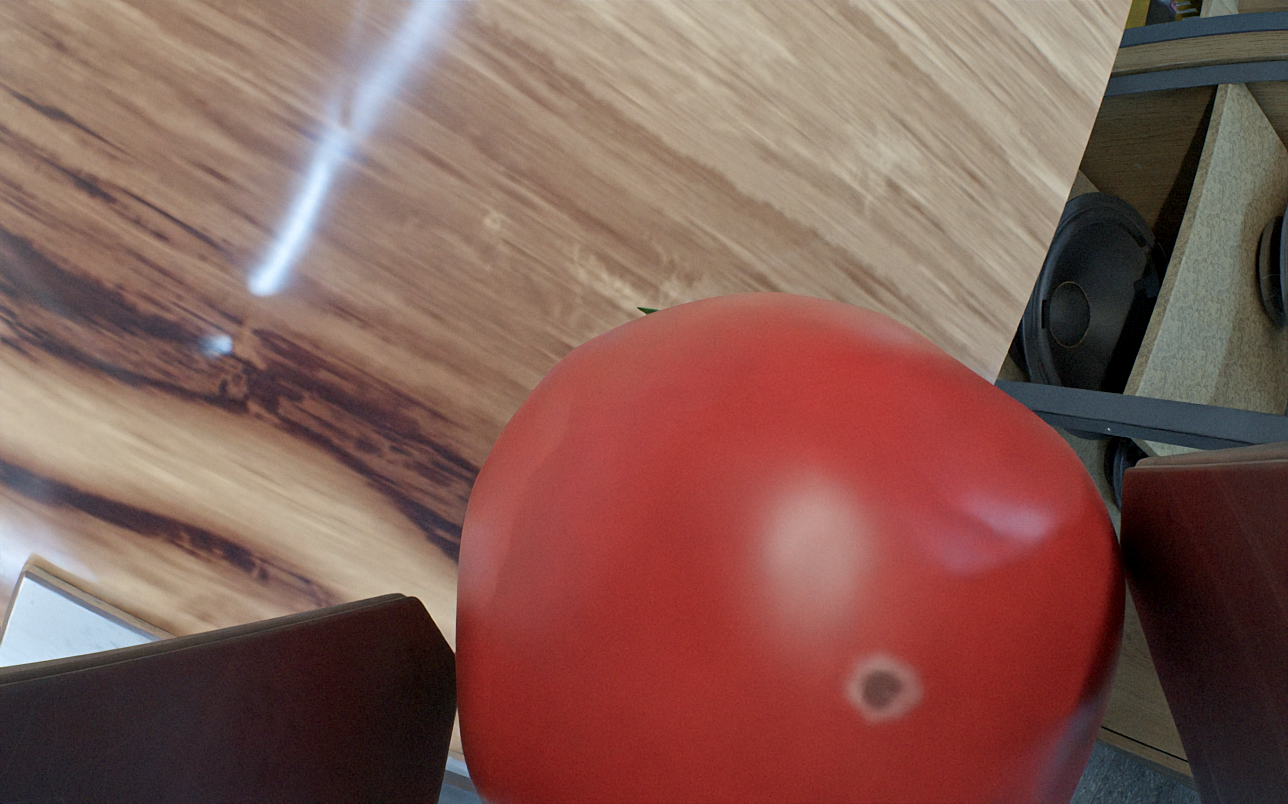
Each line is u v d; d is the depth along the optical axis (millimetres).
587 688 71
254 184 210
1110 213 1180
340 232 220
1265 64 880
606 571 71
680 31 249
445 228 230
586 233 245
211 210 207
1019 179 304
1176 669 71
